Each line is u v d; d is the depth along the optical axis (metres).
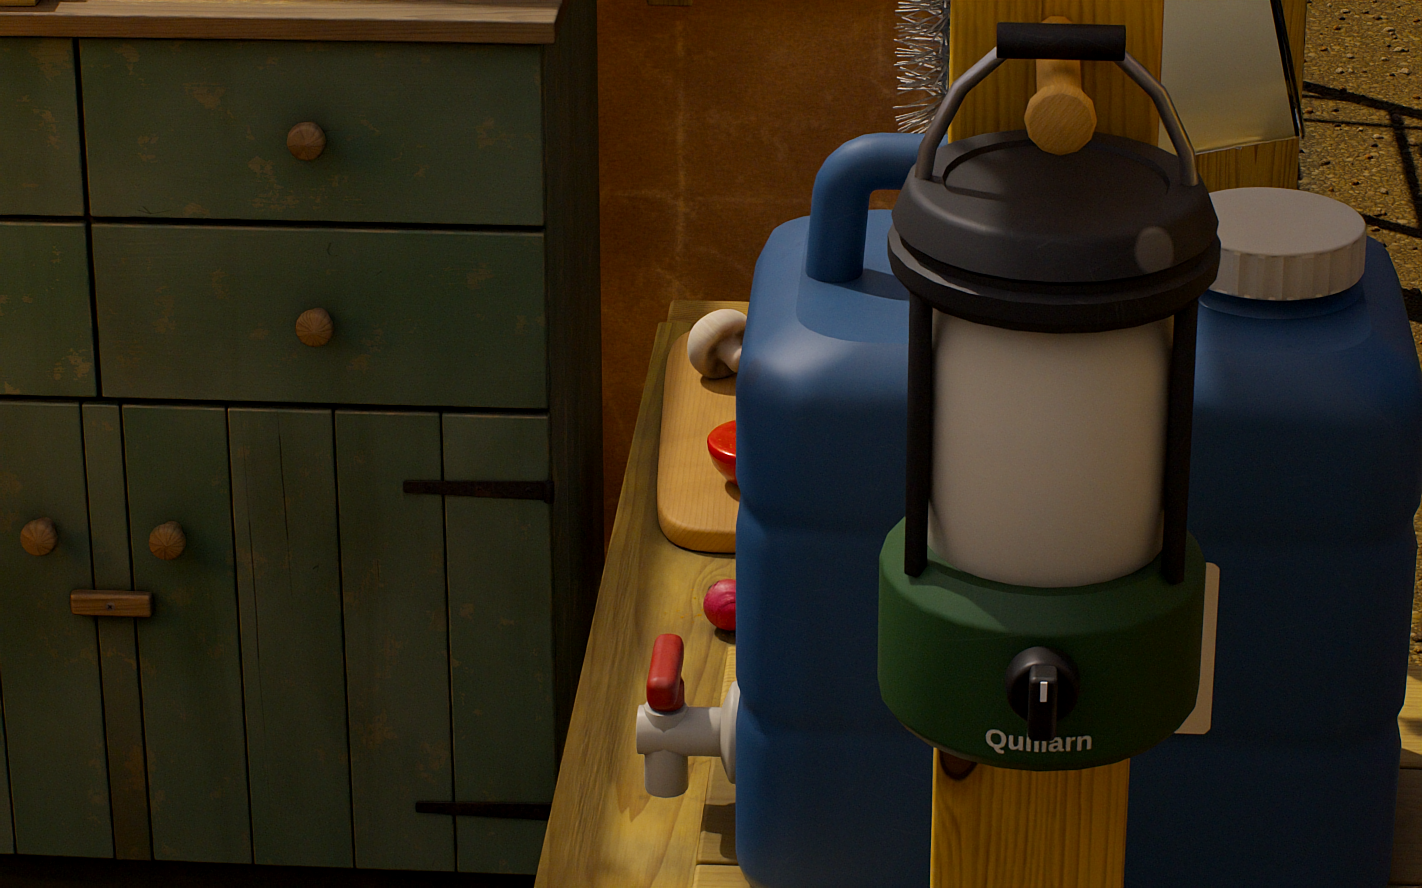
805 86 3.801
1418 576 4.323
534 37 3.248
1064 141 1.186
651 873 2.083
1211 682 1.529
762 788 1.570
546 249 3.351
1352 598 1.511
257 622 3.504
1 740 3.573
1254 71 1.772
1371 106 5.781
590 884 2.073
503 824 3.569
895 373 1.496
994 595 1.245
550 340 3.392
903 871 1.574
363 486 3.442
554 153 3.379
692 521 2.448
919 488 1.249
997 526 1.239
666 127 3.829
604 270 3.895
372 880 3.664
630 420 3.959
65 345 3.408
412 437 3.419
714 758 1.712
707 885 1.612
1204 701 1.533
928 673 1.264
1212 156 3.692
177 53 3.292
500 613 3.482
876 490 1.507
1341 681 1.525
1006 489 1.231
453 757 3.547
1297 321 1.525
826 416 1.496
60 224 3.363
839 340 1.509
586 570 3.761
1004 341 1.215
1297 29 3.635
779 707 1.551
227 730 3.551
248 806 3.583
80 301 3.390
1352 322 1.524
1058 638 1.240
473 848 3.582
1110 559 1.246
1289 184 3.697
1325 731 1.535
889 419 1.495
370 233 3.345
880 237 1.610
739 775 1.583
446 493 3.436
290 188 3.333
